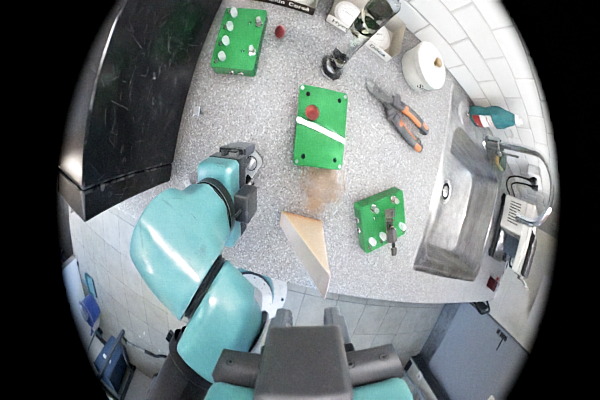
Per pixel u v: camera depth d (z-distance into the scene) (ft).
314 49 1.165
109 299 3.804
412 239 1.597
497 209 1.905
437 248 2.317
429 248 2.115
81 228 3.096
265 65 1.136
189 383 0.380
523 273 1.215
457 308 5.566
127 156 0.571
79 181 0.282
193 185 0.646
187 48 0.803
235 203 0.789
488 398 2.382
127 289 3.934
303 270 1.458
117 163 0.503
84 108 0.241
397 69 1.283
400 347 6.220
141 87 0.536
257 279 4.088
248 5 1.009
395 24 1.096
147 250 0.378
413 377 5.980
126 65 0.381
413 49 1.121
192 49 0.864
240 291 0.516
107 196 0.464
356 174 1.387
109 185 0.470
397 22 1.063
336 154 1.160
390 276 1.628
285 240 1.388
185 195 0.541
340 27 1.136
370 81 1.243
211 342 0.421
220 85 1.107
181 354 0.376
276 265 1.413
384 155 1.397
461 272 1.889
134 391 3.509
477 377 3.350
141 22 0.352
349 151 1.346
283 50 1.134
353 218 1.447
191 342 0.396
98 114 0.310
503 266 2.363
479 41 0.744
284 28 1.047
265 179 1.285
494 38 0.588
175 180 1.165
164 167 0.986
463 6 0.607
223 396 0.189
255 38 0.982
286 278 1.447
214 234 0.569
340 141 1.150
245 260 1.366
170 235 0.419
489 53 0.747
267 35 1.091
